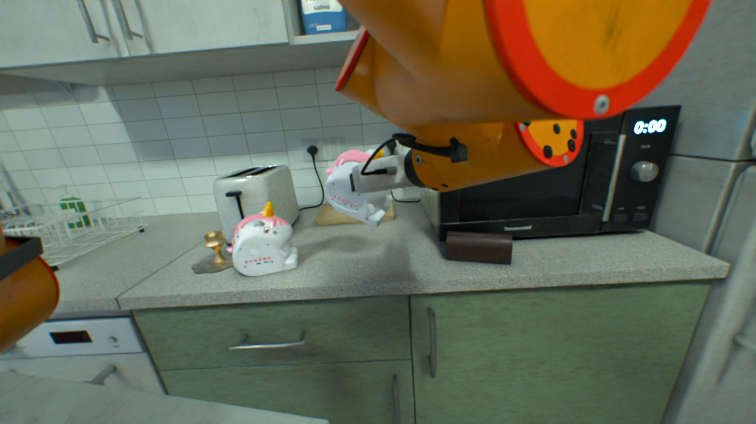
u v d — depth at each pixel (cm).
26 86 99.4
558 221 62.7
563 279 51.8
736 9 48.9
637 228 62.9
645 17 7.7
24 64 67.9
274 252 58.5
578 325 57.0
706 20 53.4
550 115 8.3
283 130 101.9
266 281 56.6
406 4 8.4
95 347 62.3
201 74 90.9
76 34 65.5
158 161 106.6
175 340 60.2
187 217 107.0
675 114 54.9
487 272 53.5
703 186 55.7
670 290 53.9
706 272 50.8
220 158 105.8
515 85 7.5
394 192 108.9
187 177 108.5
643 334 57.4
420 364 61.2
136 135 103.5
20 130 103.7
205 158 105.9
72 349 62.6
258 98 98.5
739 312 53.5
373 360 61.5
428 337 58.7
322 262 62.7
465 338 58.6
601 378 61.6
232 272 61.4
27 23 65.0
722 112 51.8
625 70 8.1
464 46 8.1
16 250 22.7
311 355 61.0
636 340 58.0
